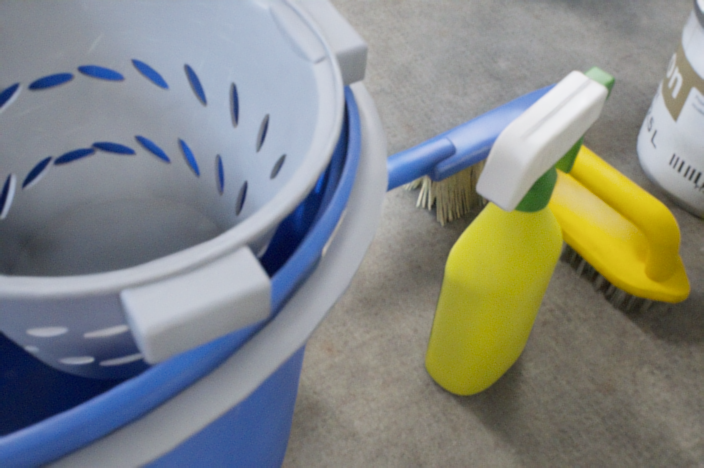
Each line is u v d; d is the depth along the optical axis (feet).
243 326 1.081
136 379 1.026
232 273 1.054
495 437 1.994
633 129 2.704
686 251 2.395
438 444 1.974
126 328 1.231
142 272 1.046
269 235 1.274
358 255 1.275
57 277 1.567
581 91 1.610
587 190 2.355
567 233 2.258
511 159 1.537
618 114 2.745
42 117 1.559
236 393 1.123
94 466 1.045
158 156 1.805
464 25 2.995
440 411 2.028
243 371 1.138
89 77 1.563
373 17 2.992
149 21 1.520
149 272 1.047
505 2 3.096
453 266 1.793
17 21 1.468
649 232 2.098
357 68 1.378
